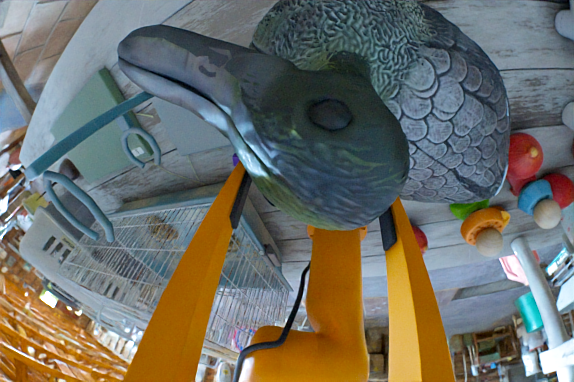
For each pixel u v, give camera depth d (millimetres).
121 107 179
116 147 368
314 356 226
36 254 397
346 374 213
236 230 508
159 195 481
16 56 506
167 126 329
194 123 318
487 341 3036
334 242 364
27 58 604
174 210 352
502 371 2581
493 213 252
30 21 410
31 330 2496
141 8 204
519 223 332
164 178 436
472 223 272
